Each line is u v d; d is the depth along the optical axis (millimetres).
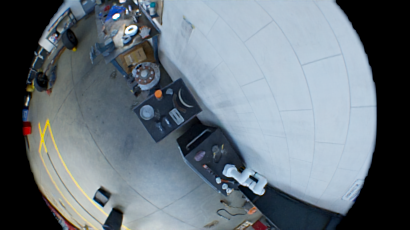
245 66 484
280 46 260
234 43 435
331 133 191
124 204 1383
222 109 1005
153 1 533
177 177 1851
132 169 1568
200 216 1980
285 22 170
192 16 478
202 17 437
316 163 303
